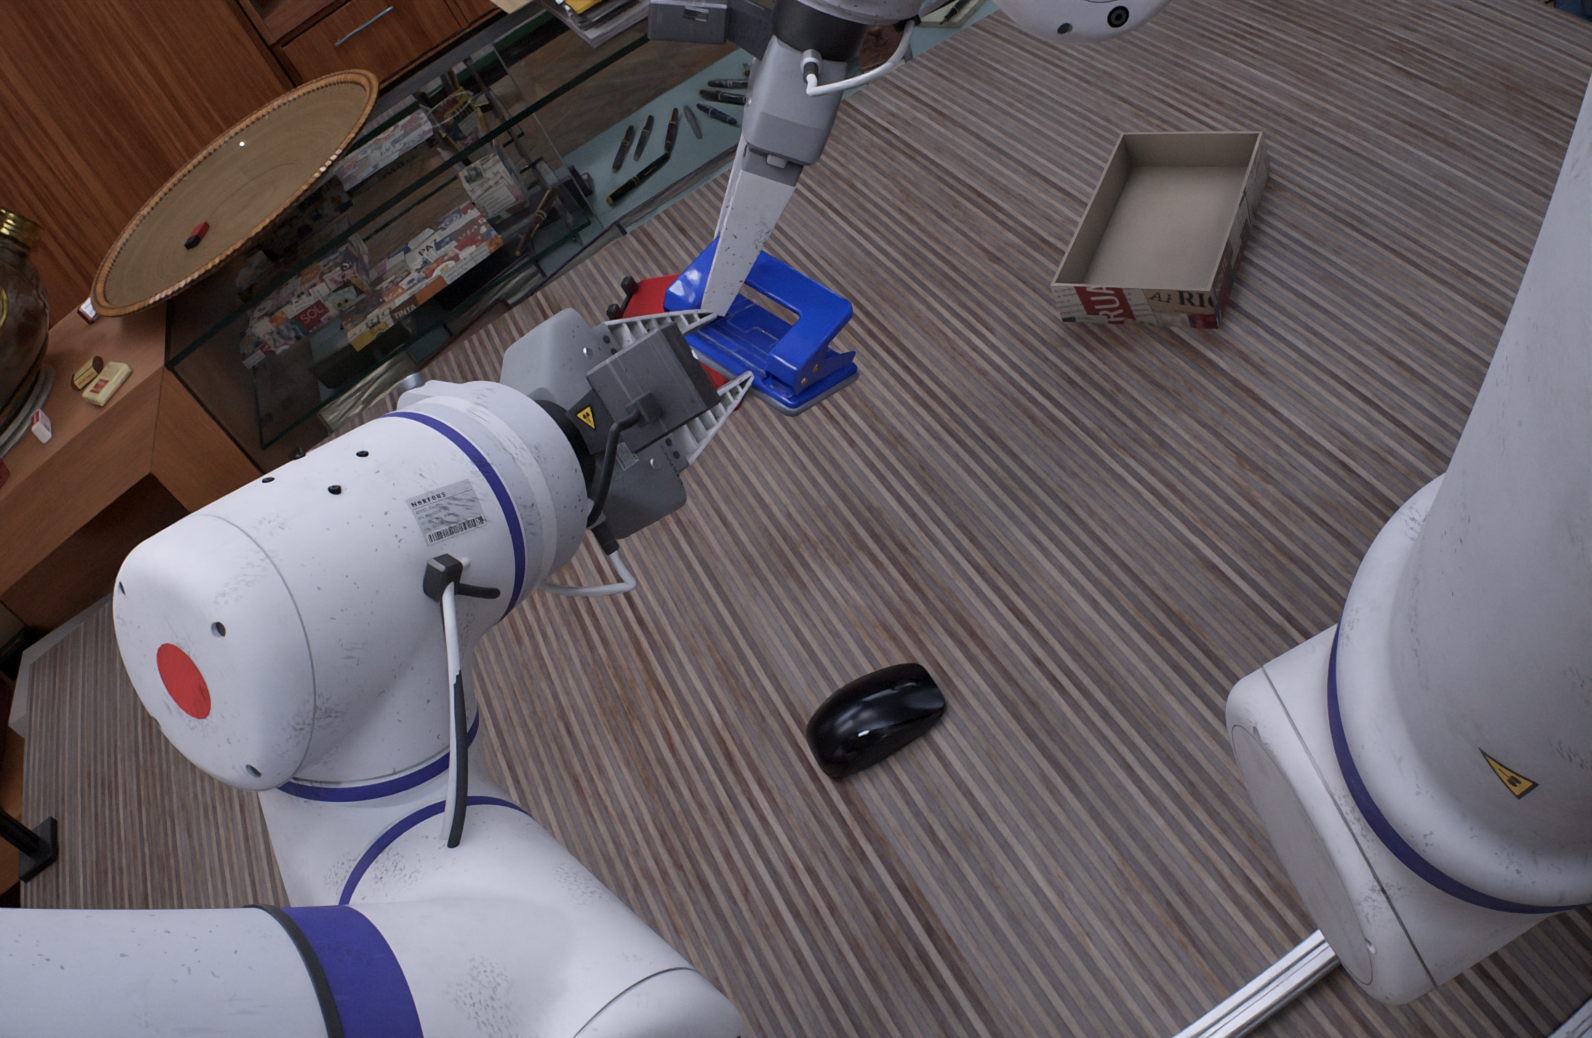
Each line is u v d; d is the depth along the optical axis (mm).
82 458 1403
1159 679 835
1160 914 726
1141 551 910
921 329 1170
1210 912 714
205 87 2486
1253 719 477
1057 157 1272
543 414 536
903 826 836
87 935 294
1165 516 923
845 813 860
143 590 397
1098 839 775
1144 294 1034
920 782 854
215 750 414
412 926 371
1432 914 413
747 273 726
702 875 869
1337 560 838
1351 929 454
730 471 1140
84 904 1091
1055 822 795
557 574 1138
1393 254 1004
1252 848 730
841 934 799
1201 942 703
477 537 478
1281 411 944
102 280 1540
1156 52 1340
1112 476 968
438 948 367
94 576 1904
